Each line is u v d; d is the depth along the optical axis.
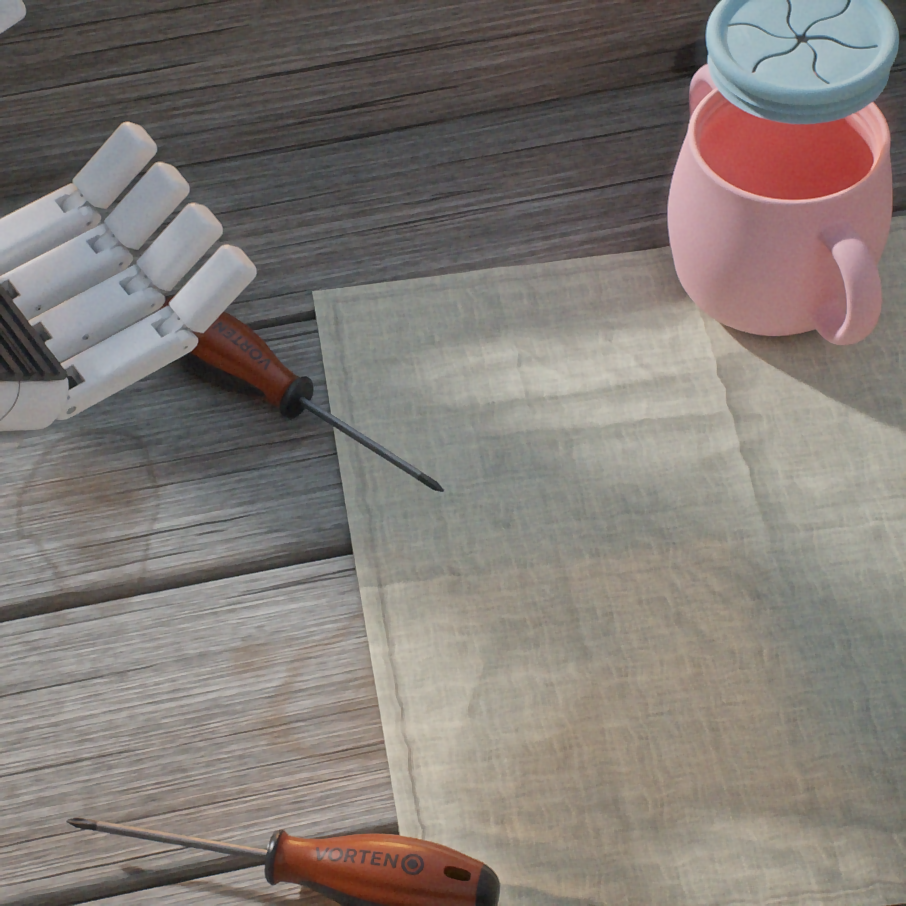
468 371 0.921
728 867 0.776
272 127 0.997
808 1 0.852
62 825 0.800
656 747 0.805
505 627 0.841
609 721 0.812
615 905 0.768
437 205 0.983
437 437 0.899
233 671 0.836
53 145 0.980
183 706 0.828
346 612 0.850
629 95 1.020
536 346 0.927
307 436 0.905
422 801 0.796
